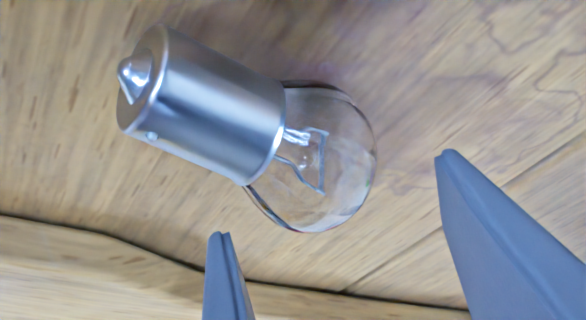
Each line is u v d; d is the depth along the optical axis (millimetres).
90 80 124
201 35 115
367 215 185
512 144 155
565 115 145
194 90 103
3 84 123
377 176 165
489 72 129
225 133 107
